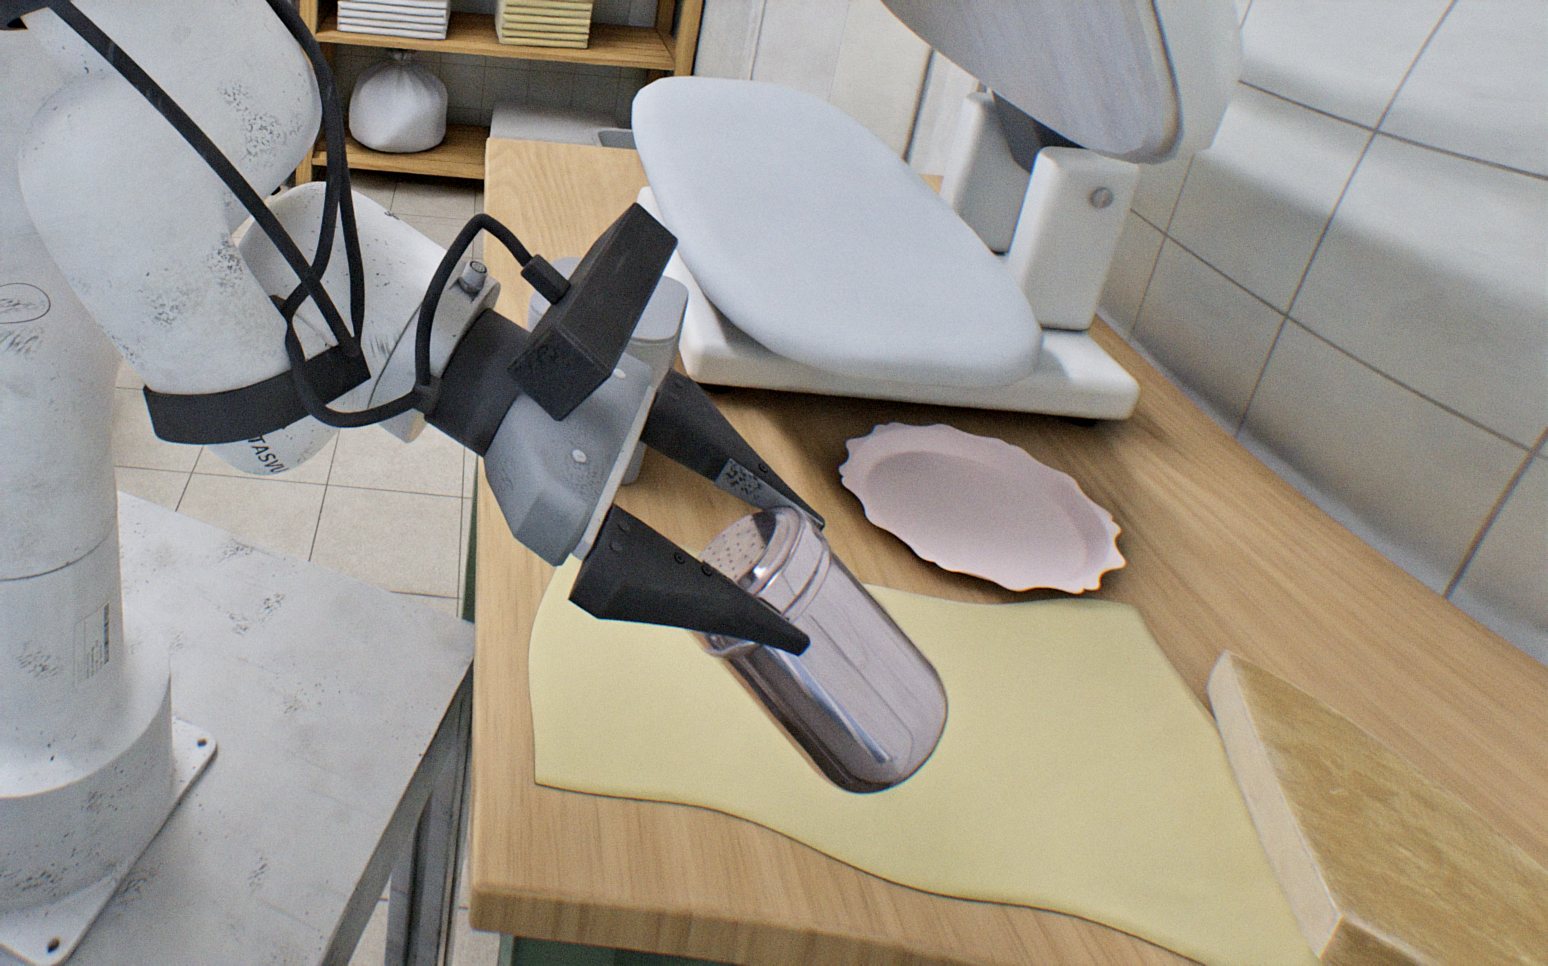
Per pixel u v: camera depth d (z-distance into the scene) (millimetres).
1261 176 879
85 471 457
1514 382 712
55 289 471
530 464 400
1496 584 725
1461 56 750
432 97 3295
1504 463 717
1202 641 656
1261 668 602
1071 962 480
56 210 371
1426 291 753
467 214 3180
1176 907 510
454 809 693
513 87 3606
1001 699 597
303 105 421
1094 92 690
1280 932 513
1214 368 912
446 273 400
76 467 452
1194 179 954
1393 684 654
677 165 961
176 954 489
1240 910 516
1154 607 677
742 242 814
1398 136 777
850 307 727
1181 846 535
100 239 370
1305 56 851
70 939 488
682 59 3069
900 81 2879
